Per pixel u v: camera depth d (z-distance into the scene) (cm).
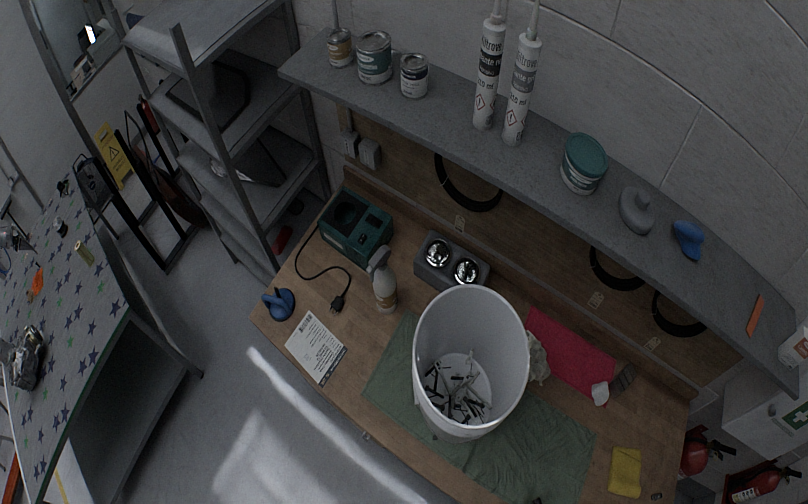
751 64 38.6
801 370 45.1
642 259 61.3
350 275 132.5
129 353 179.7
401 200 141.5
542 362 108.6
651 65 56.1
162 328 214.2
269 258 147.1
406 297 127.9
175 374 176.0
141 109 222.9
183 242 243.9
